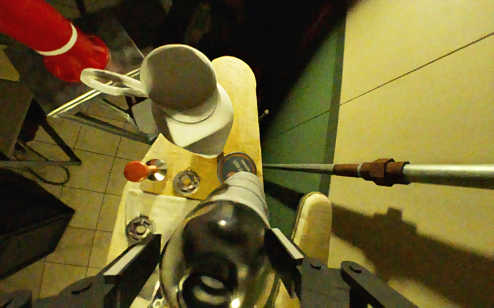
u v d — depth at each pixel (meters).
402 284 0.163
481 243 0.112
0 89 0.541
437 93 0.171
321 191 0.349
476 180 0.100
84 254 0.911
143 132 0.954
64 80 0.376
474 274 0.111
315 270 0.054
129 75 0.439
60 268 0.857
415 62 0.203
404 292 0.158
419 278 0.149
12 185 0.795
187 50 0.075
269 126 0.924
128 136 0.757
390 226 0.195
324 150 0.376
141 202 0.296
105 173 0.987
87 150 0.959
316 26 0.568
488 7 0.129
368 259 0.211
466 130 0.139
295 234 0.233
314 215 0.227
